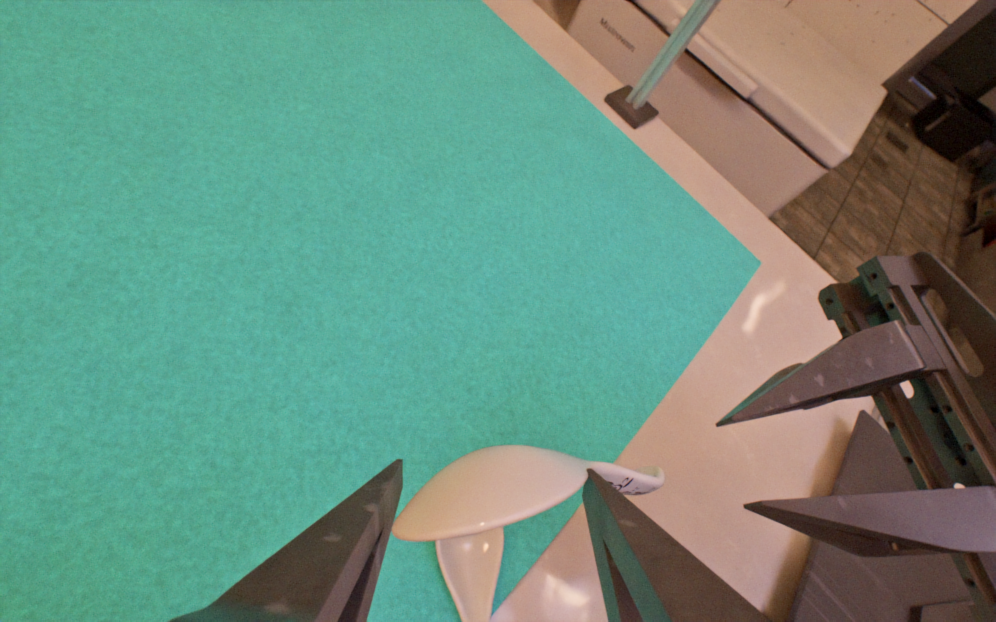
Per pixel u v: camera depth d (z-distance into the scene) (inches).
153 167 14.89
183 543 10.68
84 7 16.90
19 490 10.15
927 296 105.96
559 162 22.28
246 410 12.45
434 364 14.98
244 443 12.06
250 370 12.97
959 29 52.13
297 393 13.11
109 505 10.55
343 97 19.35
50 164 13.79
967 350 87.12
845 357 7.48
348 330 14.53
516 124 22.54
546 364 16.48
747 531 16.21
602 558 4.97
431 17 24.43
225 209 15.06
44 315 11.89
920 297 8.89
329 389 13.46
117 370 11.86
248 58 18.56
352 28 21.73
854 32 57.42
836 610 14.69
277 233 15.29
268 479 11.86
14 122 14.03
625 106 26.26
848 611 14.83
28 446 10.55
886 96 58.40
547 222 19.99
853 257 102.81
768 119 45.87
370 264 15.95
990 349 7.93
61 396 11.20
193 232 14.31
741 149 47.83
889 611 15.37
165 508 10.87
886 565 16.25
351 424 13.21
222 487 11.44
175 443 11.54
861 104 49.56
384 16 23.04
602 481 5.29
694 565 4.11
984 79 177.44
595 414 16.18
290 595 3.57
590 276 19.33
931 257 8.71
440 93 21.67
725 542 15.70
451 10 25.42
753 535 16.21
